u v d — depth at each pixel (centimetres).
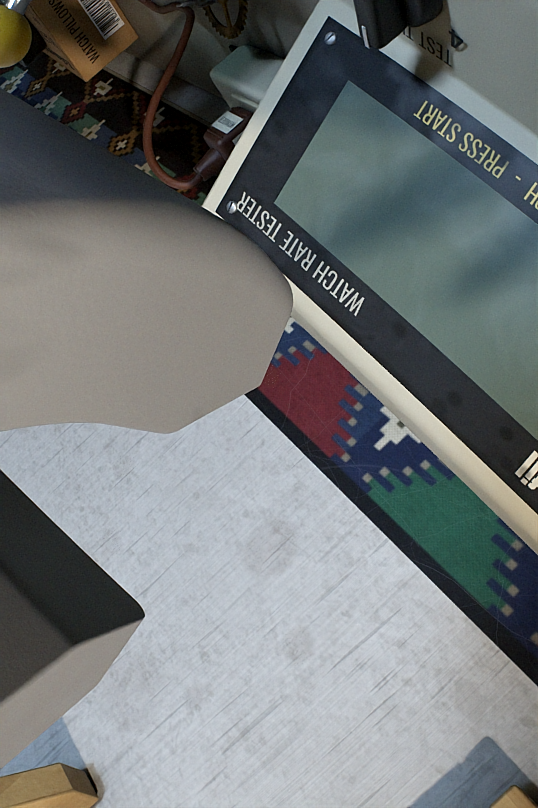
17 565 11.3
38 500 50.1
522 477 25.9
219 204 31.2
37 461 52.1
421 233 26.7
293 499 41.8
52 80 83.2
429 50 25.2
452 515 37.5
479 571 35.5
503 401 25.9
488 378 26.0
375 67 26.9
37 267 5.7
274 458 43.7
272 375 46.9
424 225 26.6
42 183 6.1
